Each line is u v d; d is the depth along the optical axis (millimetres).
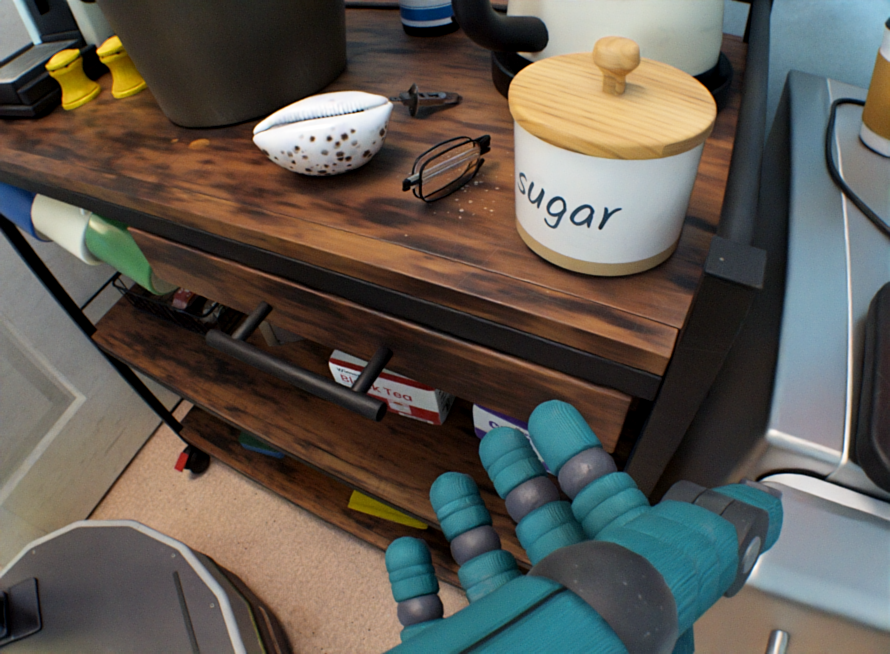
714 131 324
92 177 365
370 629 916
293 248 290
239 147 359
